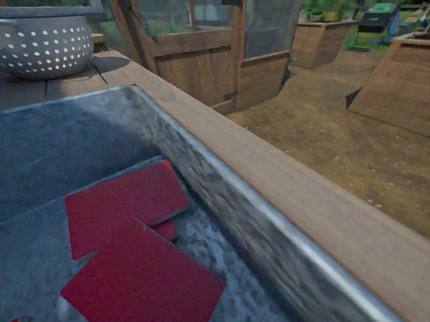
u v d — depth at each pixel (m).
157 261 0.210
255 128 1.671
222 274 0.235
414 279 0.079
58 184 0.317
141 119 0.337
